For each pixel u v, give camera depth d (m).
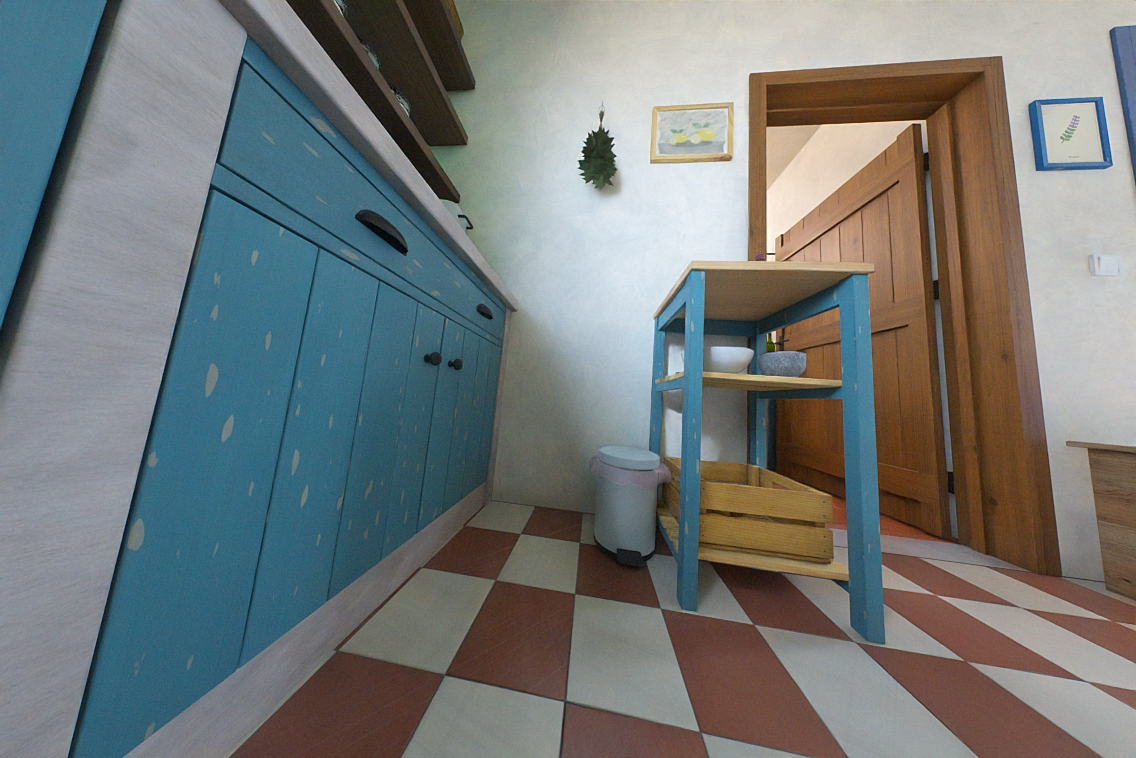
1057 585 0.735
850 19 1.067
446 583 0.560
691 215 1.048
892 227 1.218
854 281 0.574
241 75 0.257
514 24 1.259
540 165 1.153
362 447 0.422
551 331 1.058
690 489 0.563
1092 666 0.482
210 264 0.245
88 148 0.182
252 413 0.283
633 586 0.596
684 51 1.137
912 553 0.851
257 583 0.297
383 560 0.492
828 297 0.643
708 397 0.960
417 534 0.587
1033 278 0.885
